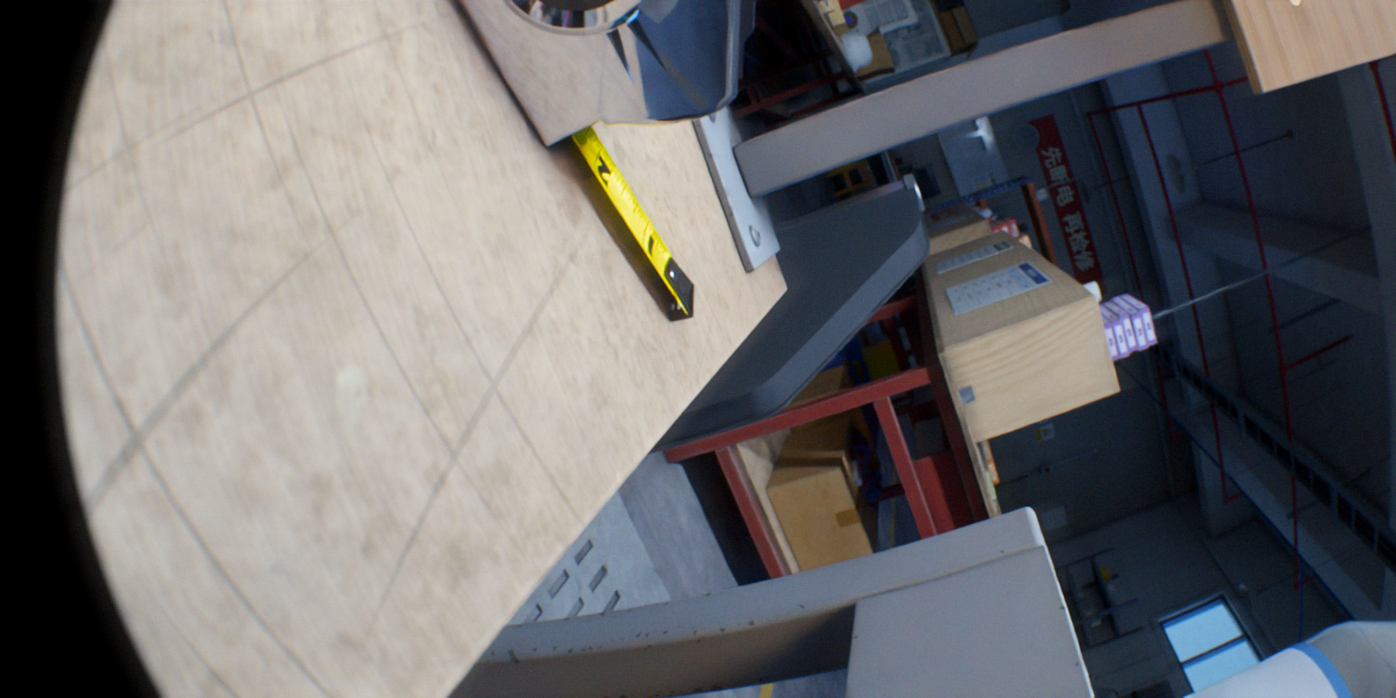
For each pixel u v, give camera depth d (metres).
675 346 0.196
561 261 0.147
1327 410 5.149
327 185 0.080
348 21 0.089
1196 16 0.286
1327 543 4.323
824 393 2.403
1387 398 4.016
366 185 0.089
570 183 0.162
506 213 0.129
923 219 1.385
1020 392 1.761
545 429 0.121
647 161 0.219
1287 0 0.267
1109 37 0.293
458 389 0.100
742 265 0.293
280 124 0.072
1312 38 0.268
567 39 0.135
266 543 0.054
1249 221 5.534
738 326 0.260
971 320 1.920
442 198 0.109
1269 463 5.814
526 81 0.140
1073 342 1.725
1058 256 8.598
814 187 6.699
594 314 0.155
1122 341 1.740
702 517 1.959
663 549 1.666
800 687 2.159
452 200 0.112
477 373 0.106
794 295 1.237
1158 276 7.456
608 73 0.142
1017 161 8.439
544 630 0.245
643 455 0.156
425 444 0.088
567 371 0.135
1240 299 6.751
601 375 0.149
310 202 0.076
